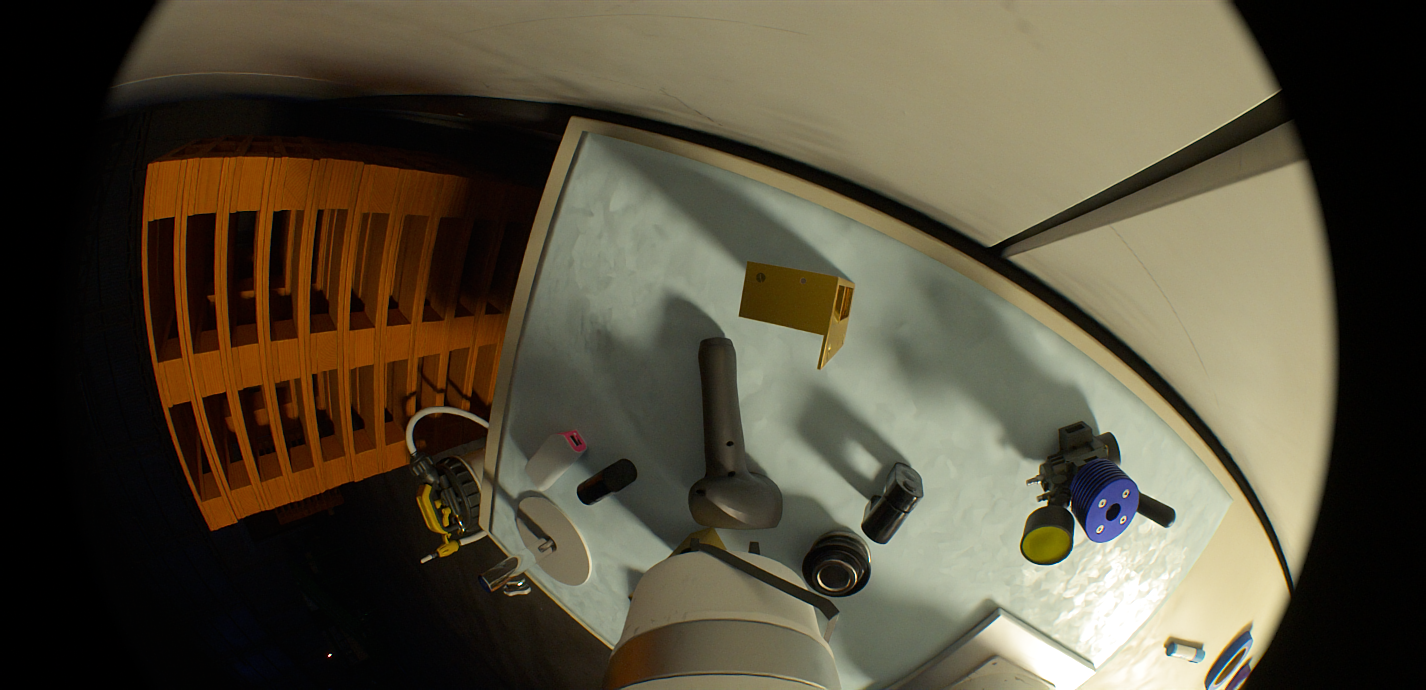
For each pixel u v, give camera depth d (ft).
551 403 1.428
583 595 1.553
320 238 3.331
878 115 0.481
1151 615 0.466
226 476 2.057
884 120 0.488
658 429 1.220
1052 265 0.614
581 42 0.597
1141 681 0.402
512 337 1.487
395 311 3.938
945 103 0.342
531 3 0.433
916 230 0.820
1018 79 0.216
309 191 2.166
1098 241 0.370
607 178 1.182
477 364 5.593
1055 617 0.685
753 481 0.955
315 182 2.184
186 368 1.425
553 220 1.308
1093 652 0.584
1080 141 0.225
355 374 4.282
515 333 1.475
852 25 0.287
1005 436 0.770
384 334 3.587
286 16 0.324
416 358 4.120
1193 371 0.370
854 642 1.007
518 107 1.519
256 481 2.408
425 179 3.202
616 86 0.894
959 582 0.844
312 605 23.185
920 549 0.895
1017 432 0.754
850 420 0.953
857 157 0.740
